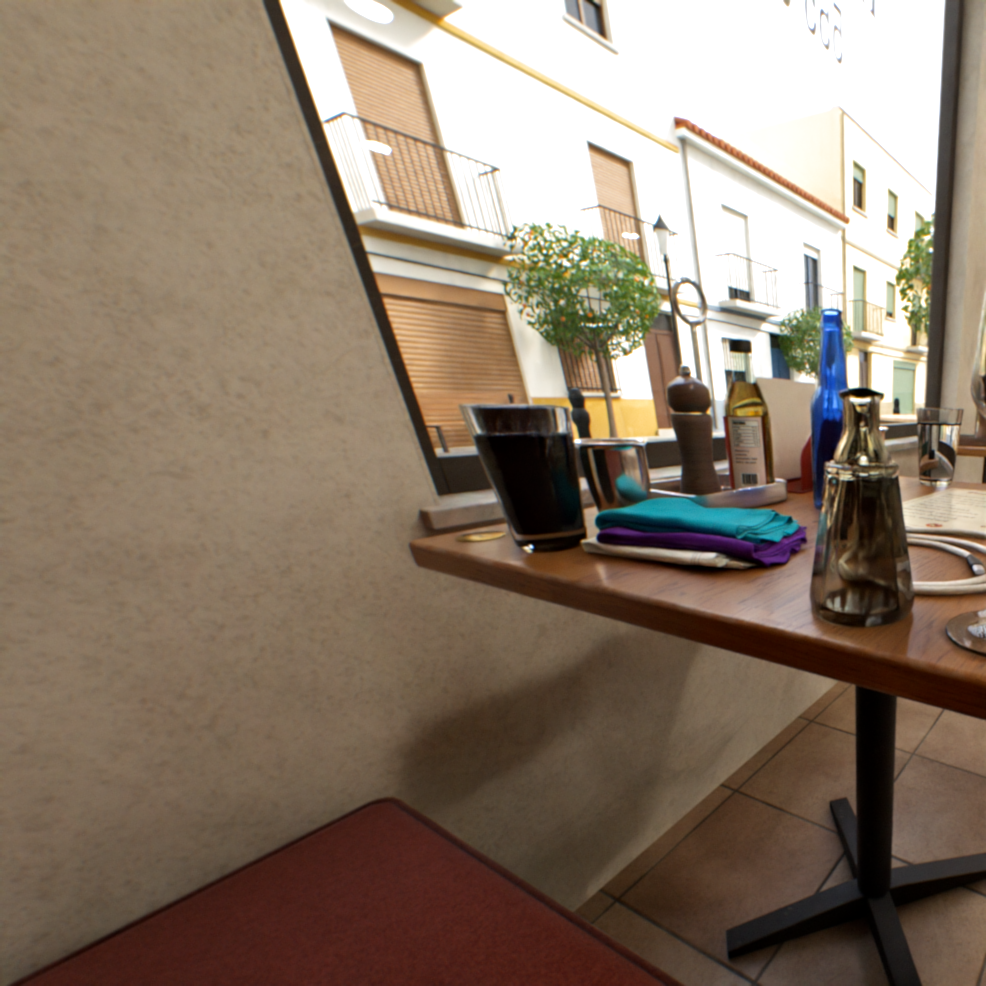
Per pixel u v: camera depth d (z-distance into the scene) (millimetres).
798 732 1458
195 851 511
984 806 1201
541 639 782
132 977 398
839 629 320
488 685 727
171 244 430
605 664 893
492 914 451
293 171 480
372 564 588
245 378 479
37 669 415
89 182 393
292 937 429
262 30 449
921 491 818
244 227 462
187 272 440
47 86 372
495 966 411
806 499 735
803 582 401
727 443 664
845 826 1082
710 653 1129
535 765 815
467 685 703
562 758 855
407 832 534
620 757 963
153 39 405
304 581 541
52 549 410
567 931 440
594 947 428
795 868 1034
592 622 854
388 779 643
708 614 343
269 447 501
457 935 433
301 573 538
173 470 454
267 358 489
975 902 970
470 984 398
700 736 1154
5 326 376
